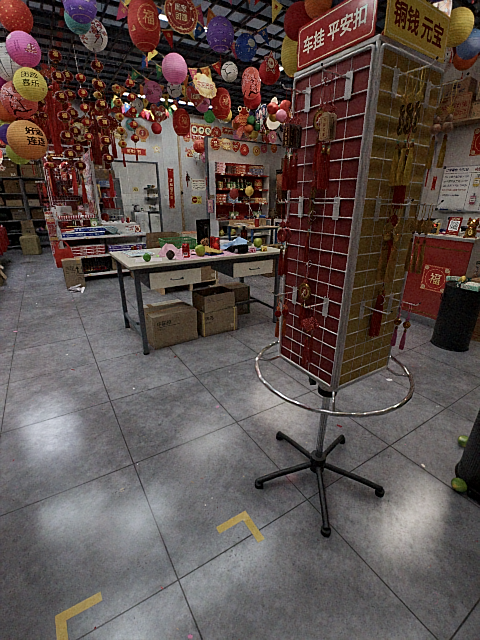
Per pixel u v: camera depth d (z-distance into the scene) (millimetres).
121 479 1418
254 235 7255
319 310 1015
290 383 2182
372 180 807
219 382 2191
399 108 775
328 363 1027
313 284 1015
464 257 2773
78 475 1434
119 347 2700
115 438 1666
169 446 1616
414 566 1068
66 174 6009
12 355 2545
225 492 1360
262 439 1669
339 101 795
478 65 3844
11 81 3233
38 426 1744
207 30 3058
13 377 2227
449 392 2074
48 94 3895
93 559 1089
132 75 4825
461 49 2951
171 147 7744
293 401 1012
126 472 1456
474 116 3801
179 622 921
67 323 3218
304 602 972
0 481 1390
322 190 905
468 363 2448
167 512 1268
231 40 3111
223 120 6148
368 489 1372
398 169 769
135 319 3334
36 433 1691
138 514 1257
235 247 2753
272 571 1060
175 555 1108
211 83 4394
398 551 1118
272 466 1497
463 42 2910
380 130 765
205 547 1137
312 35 820
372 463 1511
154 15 2672
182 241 2933
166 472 1459
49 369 2340
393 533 1182
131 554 1109
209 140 6350
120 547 1131
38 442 1627
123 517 1244
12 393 2041
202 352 2621
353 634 892
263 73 4072
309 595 991
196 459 1536
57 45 4448
